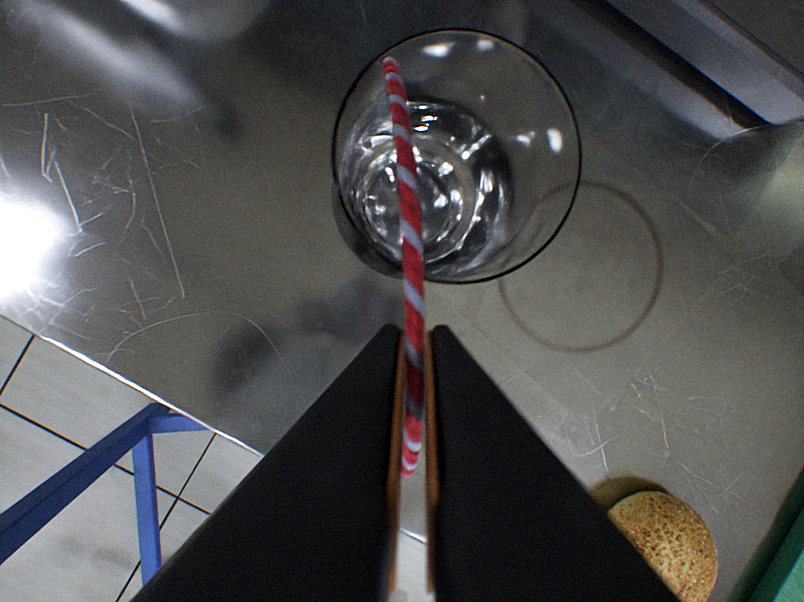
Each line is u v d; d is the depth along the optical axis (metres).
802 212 0.331
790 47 0.276
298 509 0.071
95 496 1.145
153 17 0.290
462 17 0.305
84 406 1.132
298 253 0.305
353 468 0.079
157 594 0.060
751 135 0.325
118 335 0.299
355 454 0.081
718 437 0.335
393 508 0.081
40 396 1.122
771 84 0.286
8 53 0.285
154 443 1.149
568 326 0.322
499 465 0.079
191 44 0.293
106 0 0.288
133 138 0.293
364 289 0.309
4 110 0.286
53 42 0.287
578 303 0.321
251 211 0.301
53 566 1.146
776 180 0.328
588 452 0.328
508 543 0.066
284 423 0.310
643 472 0.332
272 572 0.062
